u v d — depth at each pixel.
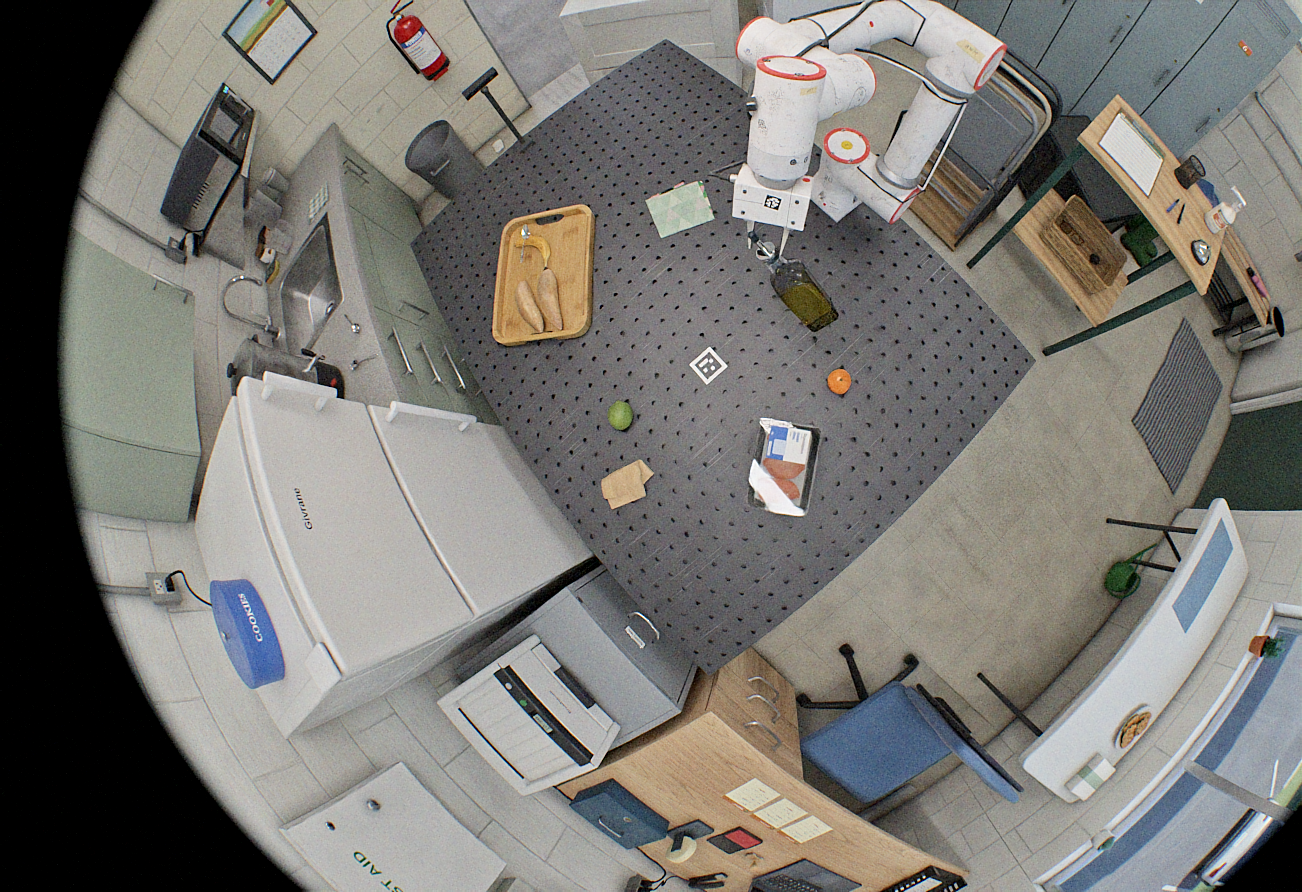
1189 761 0.467
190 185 0.440
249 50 0.520
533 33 2.410
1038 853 0.575
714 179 1.224
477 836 0.450
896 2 0.609
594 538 1.019
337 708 0.364
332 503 0.481
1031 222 1.507
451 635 0.610
